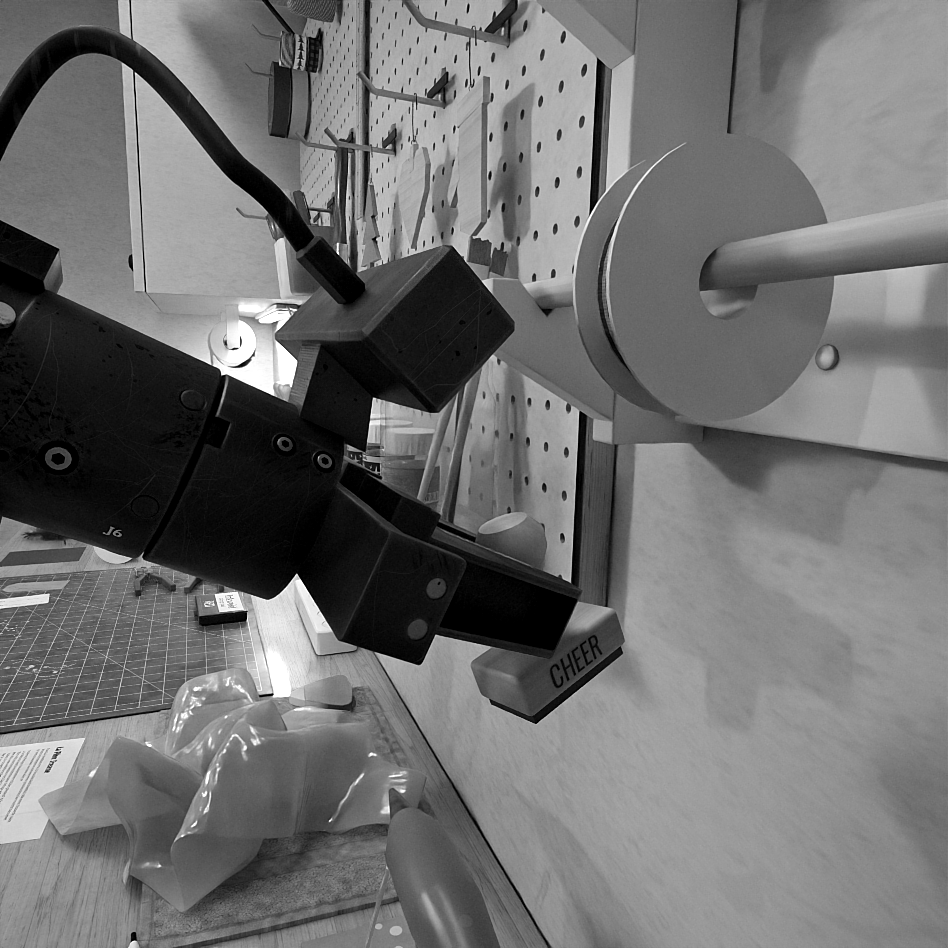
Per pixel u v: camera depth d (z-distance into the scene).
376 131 0.780
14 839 0.608
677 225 0.185
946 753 0.231
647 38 0.289
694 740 0.351
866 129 0.249
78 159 1.890
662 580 0.371
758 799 0.312
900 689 0.246
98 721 0.803
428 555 0.154
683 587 0.355
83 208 1.913
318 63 1.094
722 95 0.306
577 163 0.383
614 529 0.412
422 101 0.566
